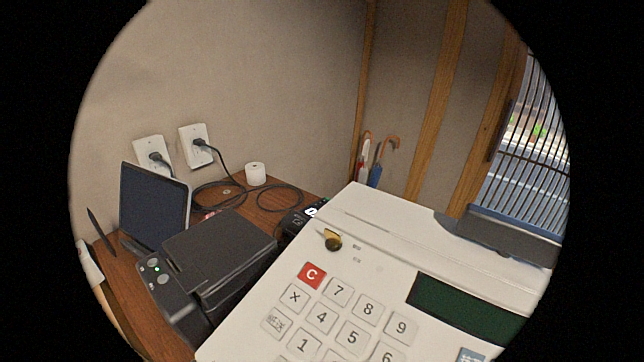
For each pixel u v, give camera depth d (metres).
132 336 0.392
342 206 0.316
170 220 0.385
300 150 1.049
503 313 0.177
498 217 0.228
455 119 1.174
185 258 0.289
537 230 0.208
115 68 0.386
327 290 0.219
